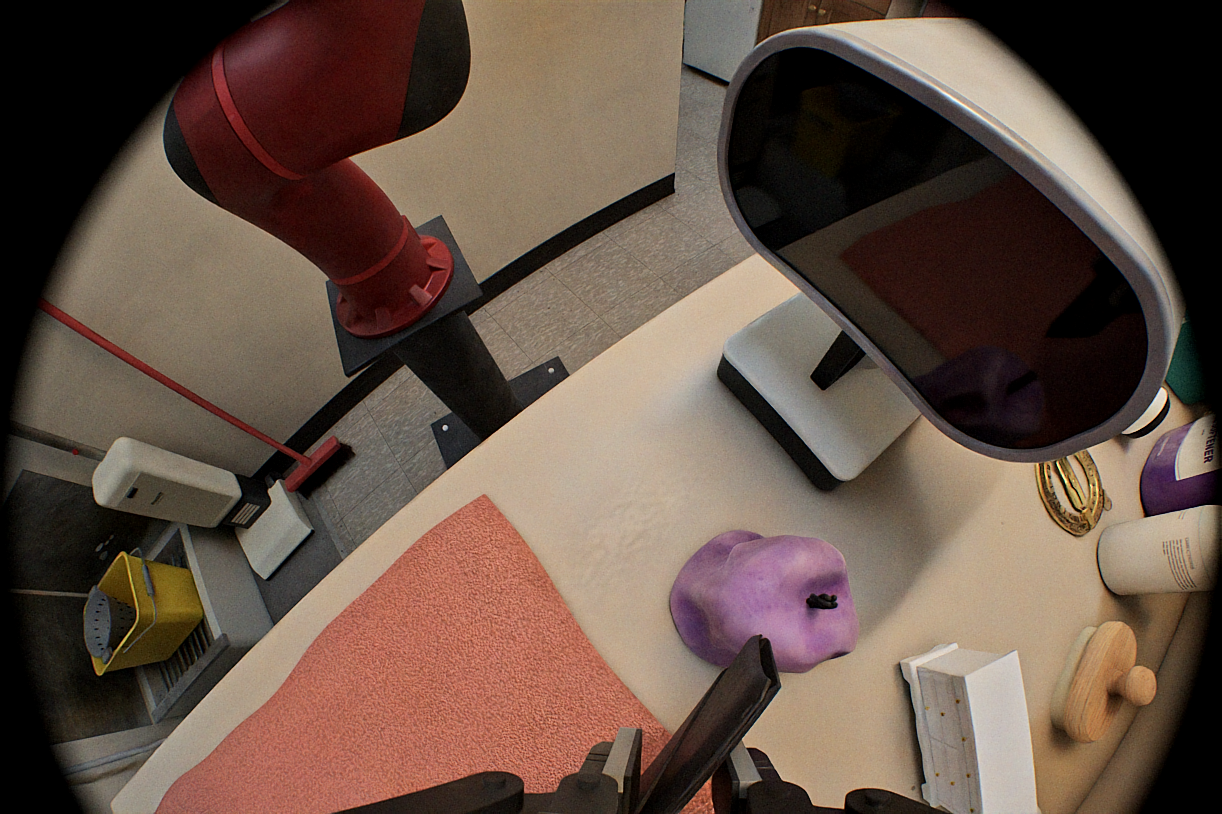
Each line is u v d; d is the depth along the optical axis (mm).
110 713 776
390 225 408
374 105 200
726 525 279
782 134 117
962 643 245
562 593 276
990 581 253
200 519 977
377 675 268
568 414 305
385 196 394
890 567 263
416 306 503
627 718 250
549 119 932
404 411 1348
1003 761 161
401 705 262
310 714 263
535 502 292
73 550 776
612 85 927
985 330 105
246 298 792
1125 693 171
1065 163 57
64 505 684
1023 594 247
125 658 805
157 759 261
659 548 279
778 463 286
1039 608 243
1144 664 216
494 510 287
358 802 246
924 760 216
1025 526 259
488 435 968
